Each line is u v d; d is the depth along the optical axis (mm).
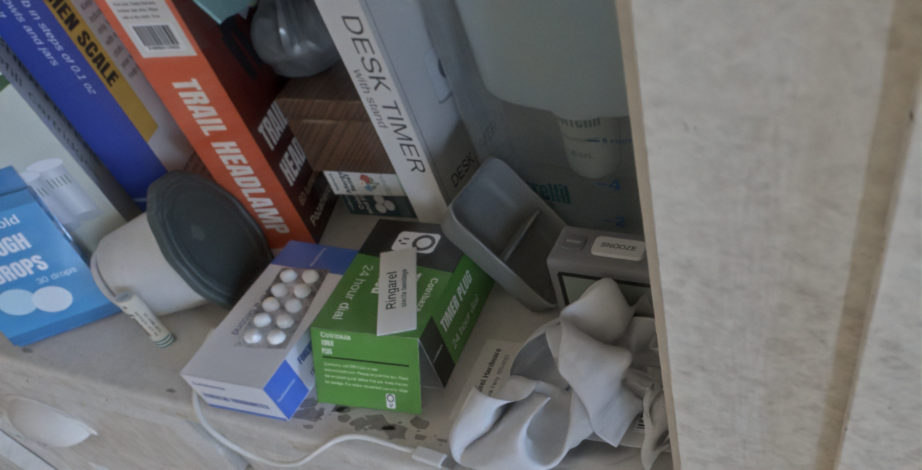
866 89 193
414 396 513
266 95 572
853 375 271
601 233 526
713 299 274
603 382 463
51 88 524
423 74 540
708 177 231
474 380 547
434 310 516
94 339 588
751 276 259
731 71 200
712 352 299
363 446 518
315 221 638
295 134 581
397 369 509
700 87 207
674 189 239
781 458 347
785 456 345
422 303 519
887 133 201
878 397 273
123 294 541
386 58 501
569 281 524
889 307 236
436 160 573
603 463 502
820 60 191
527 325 578
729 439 347
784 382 301
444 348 537
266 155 570
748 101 206
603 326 494
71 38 497
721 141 219
